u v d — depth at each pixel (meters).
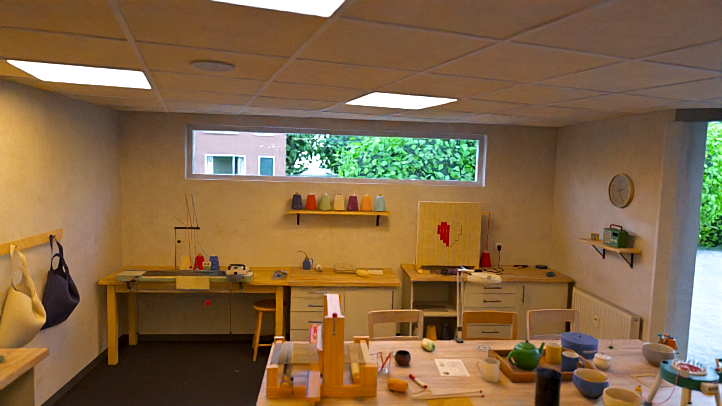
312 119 4.567
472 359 2.566
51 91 3.260
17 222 2.944
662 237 3.291
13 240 2.904
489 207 4.806
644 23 1.406
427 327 4.527
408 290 4.418
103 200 4.112
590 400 2.144
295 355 2.234
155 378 3.827
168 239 4.543
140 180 4.471
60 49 1.972
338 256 4.708
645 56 1.791
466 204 4.492
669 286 3.321
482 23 1.452
